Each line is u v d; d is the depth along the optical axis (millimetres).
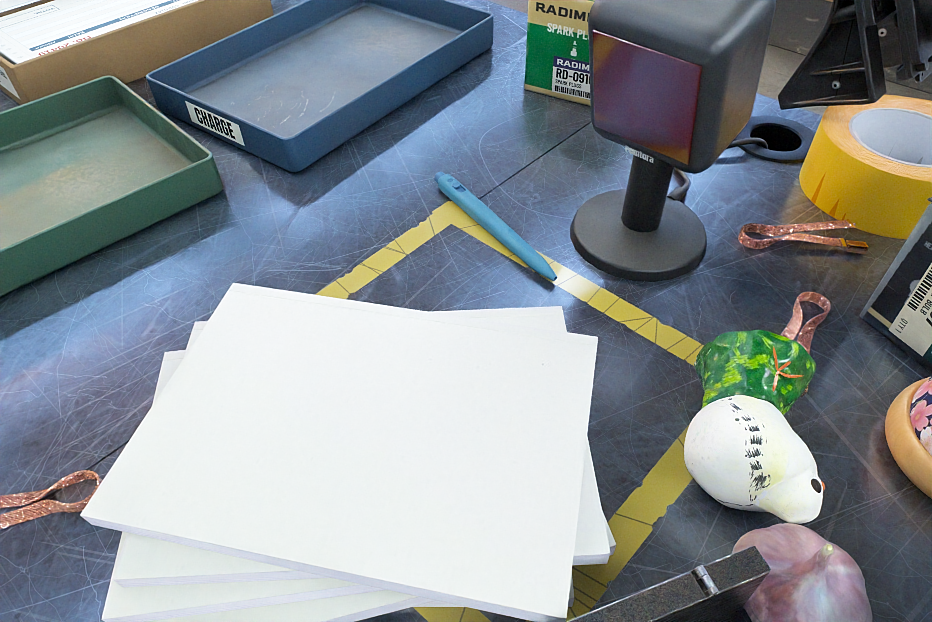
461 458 306
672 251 466
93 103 607
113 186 538
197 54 636
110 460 368
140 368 413
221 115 562
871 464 362
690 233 480
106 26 669
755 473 308
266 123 602
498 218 491
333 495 294
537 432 315
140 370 412
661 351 418
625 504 346
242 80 657
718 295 451
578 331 430
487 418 321
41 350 424
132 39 647
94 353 422
